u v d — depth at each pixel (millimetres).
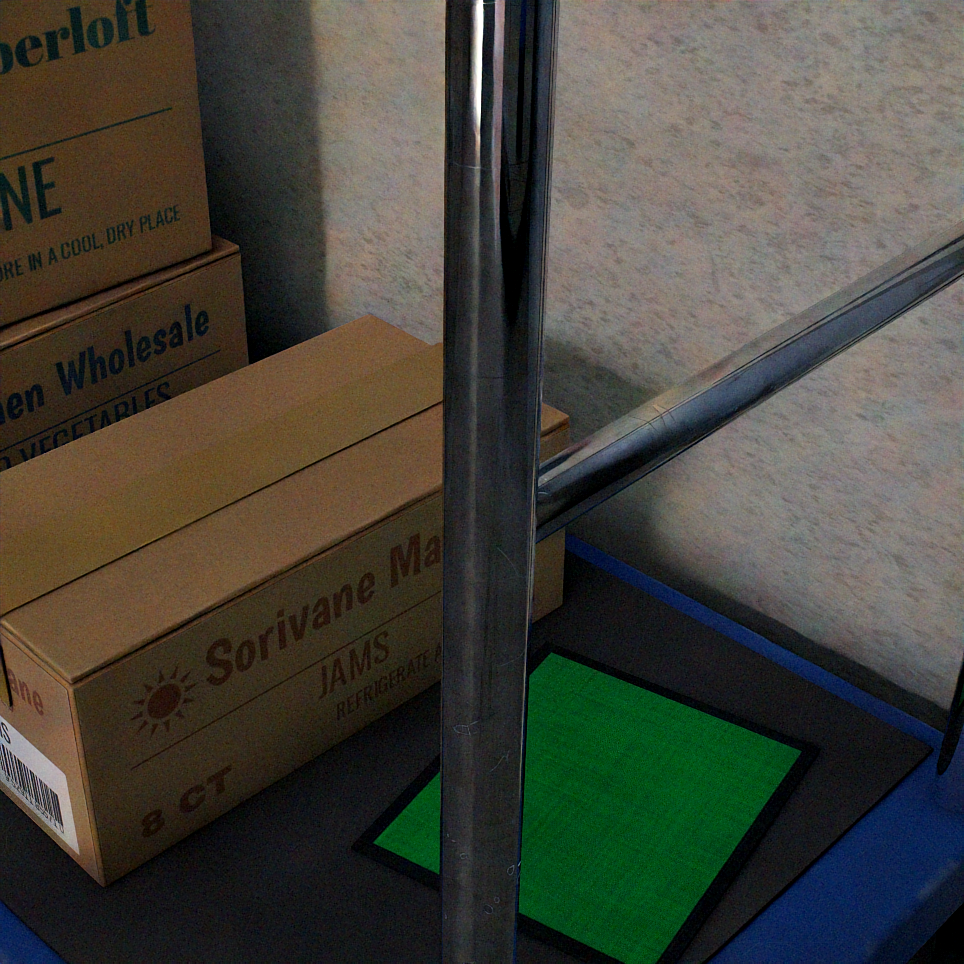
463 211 375
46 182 948
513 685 454
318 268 1147
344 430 876
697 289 914
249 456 855
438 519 847
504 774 471
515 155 365
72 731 730
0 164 923
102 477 841
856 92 794
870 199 812
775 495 934
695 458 967
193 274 1044
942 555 869
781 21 807
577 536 1068
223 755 803
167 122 988
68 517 808
